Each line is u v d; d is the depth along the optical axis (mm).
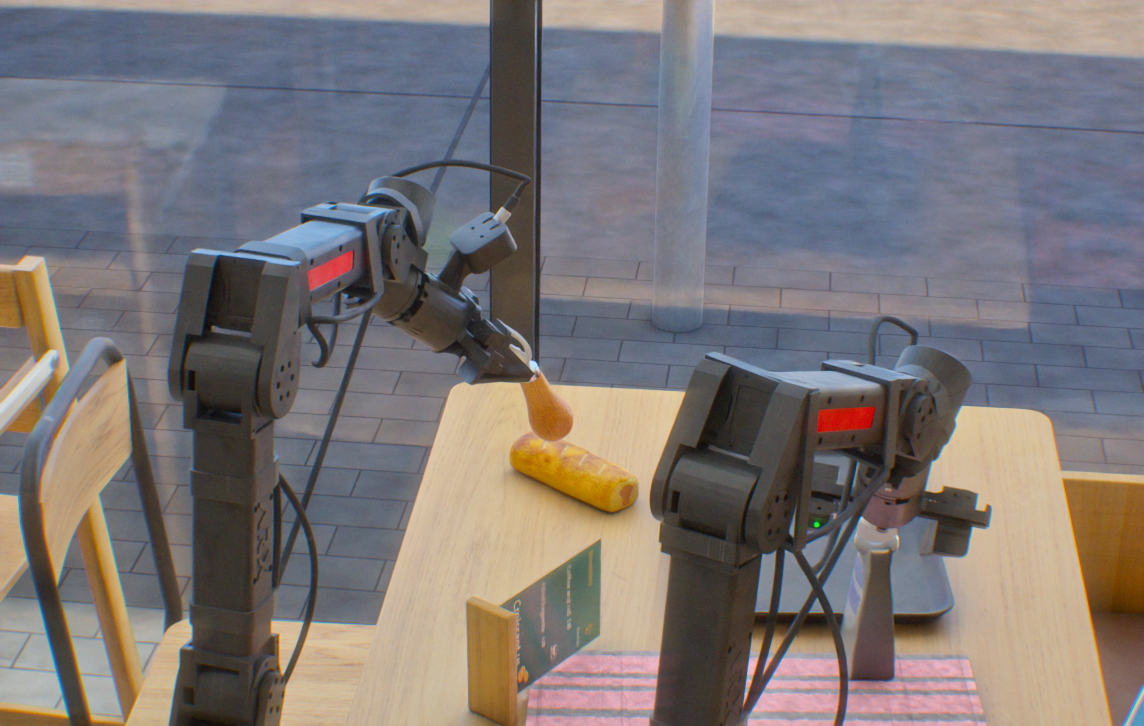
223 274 1760
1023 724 2053
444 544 2332
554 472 2424
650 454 2515
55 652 2345
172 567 2722
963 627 2201
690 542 1580
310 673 2627
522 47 2634
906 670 2124
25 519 2286
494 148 2690
